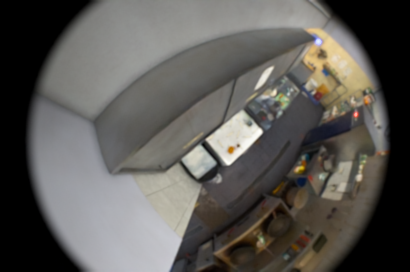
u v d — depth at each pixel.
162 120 0.332
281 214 1.381
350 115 0.982
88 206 0.137
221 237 1.622
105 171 0.276
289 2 0.298
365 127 0.612
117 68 0.271
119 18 0.133
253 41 0.455
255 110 1.615
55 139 0.120
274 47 0.452
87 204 0.138
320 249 0.536
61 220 0.059
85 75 0.186
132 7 0.128
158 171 0.710
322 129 1.773
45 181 0.063
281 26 0.558
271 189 2.228
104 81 0.265
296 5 0.331
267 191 2.221
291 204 1.557
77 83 0.177
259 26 0.481
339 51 1.137
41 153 0.071
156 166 0.666
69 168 0.138
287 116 2.668
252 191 2.236
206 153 1.587
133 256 0.137
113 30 0.152
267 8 0.335
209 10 0.268
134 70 0.336
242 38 0.460
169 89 0.360
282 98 1.786
